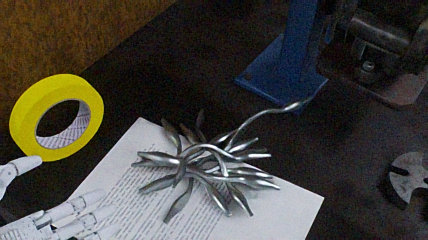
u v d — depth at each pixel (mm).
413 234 630
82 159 670
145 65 792
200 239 606
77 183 646
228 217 628
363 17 586
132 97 747
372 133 732
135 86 762
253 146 703
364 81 639
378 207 652
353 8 582
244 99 759
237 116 736
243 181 645
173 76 781
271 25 876
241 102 755
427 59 570
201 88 768
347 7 586
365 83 642
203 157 675
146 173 662
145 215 622
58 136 661
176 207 619
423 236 629
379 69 634
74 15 700
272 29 869
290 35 714
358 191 666
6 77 650
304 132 725
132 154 680
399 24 577
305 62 741
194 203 637
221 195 631
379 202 657
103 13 750
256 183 644
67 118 713
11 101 679
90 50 767
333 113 752
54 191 636
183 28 856
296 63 743
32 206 620
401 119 754
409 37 569
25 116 573
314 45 736
